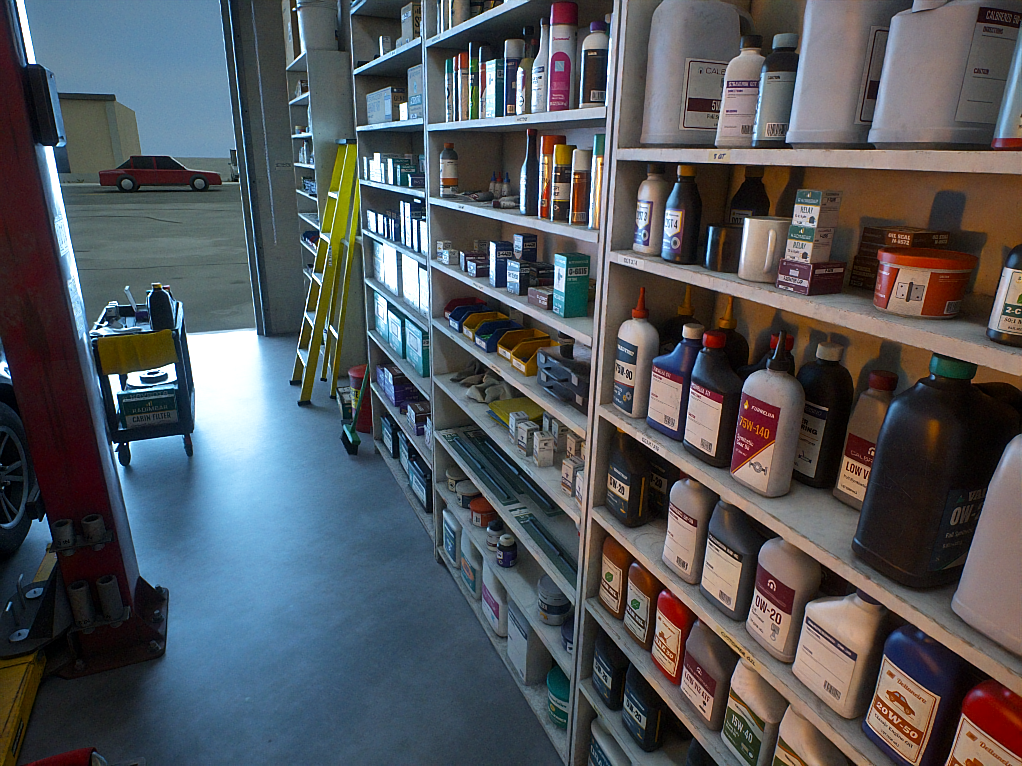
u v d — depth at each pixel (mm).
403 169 2820
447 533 2792
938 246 946
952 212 998
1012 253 691
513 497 2203
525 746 2045
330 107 4676
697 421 1201
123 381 4268
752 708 1154
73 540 2134
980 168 684
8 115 1770
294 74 5593
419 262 2781
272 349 6062
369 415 4252
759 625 1119
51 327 1972
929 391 804
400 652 2423
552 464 1889
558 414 1659
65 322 1983
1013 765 756
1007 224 929
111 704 2167
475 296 2611
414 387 3490
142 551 2998
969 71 738
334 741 2050
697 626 1284
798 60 966
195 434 4237
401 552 3030
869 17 831
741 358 1277
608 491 1529
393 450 3715
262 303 6329
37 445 2059
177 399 3960
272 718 2129
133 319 4041
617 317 1416
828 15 866
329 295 4609
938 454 789
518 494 2225
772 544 1079
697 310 1500
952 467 786
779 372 1039
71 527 2123
